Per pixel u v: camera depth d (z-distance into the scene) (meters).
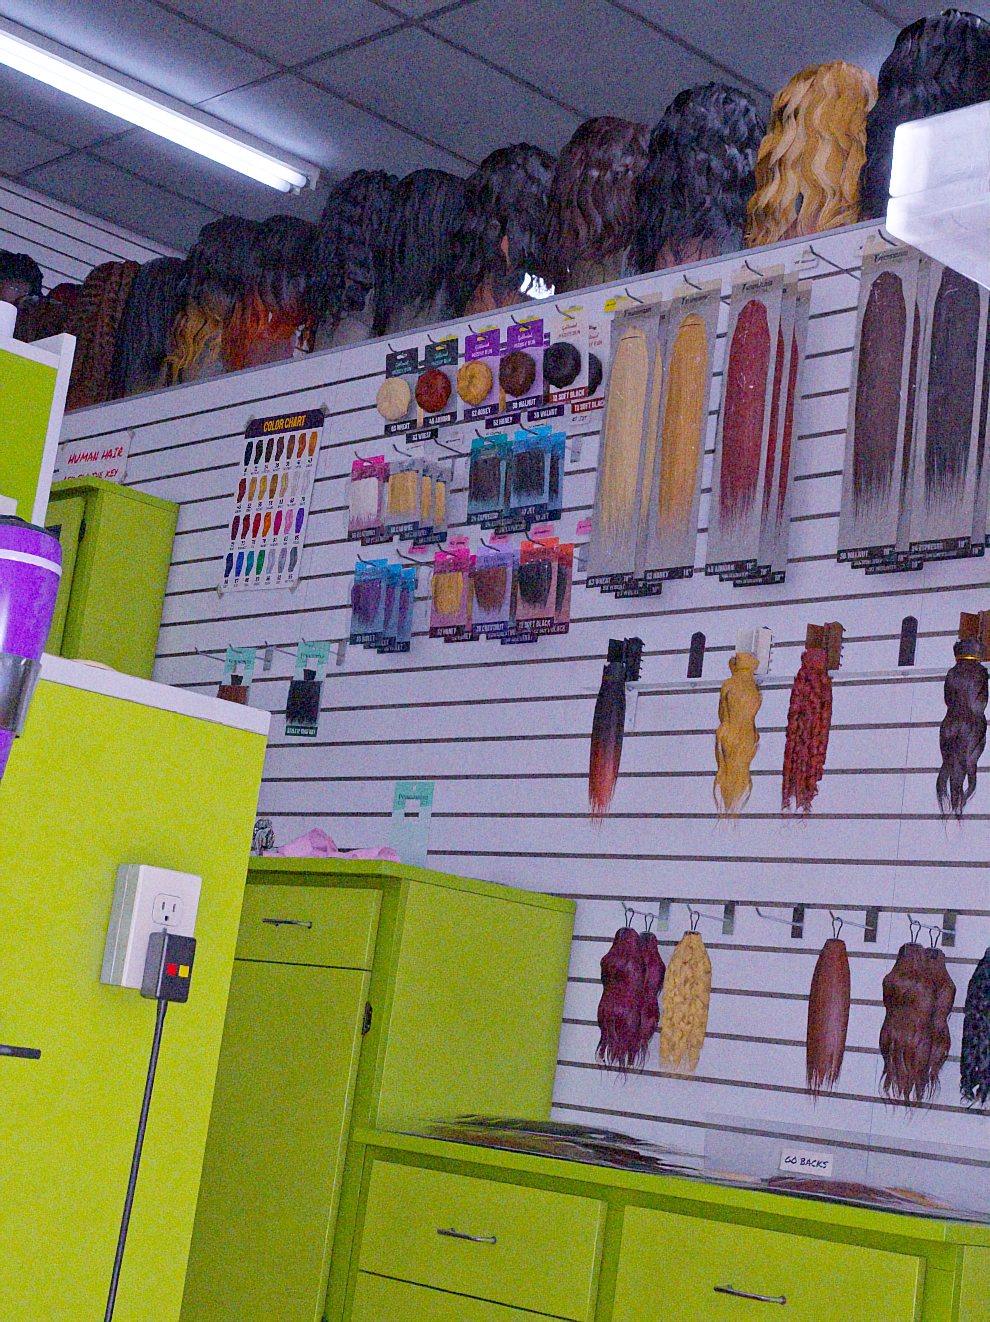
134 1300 2.154
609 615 4.267
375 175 5.386
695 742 4.028
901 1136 3.520
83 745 2.146
